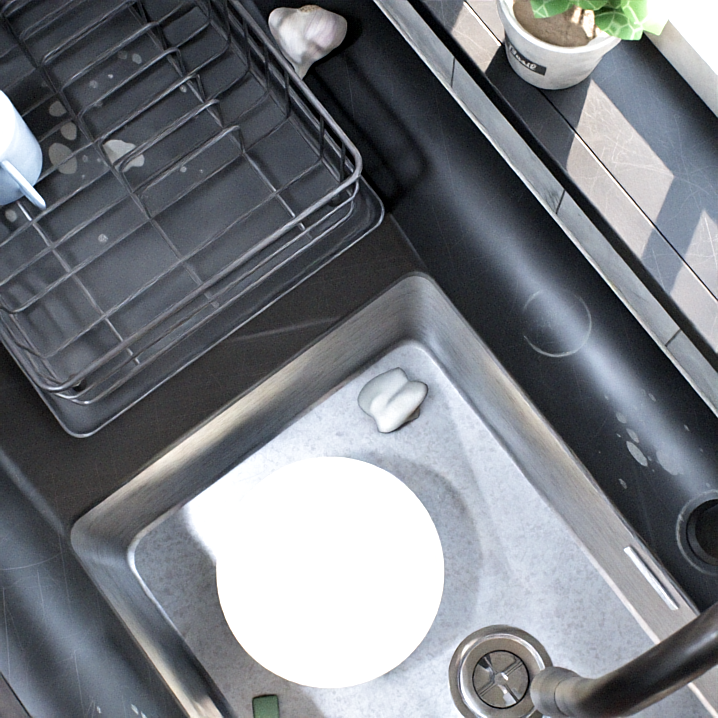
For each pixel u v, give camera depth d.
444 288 1.194
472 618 1.385
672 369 1.176
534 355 1.180
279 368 1.202
